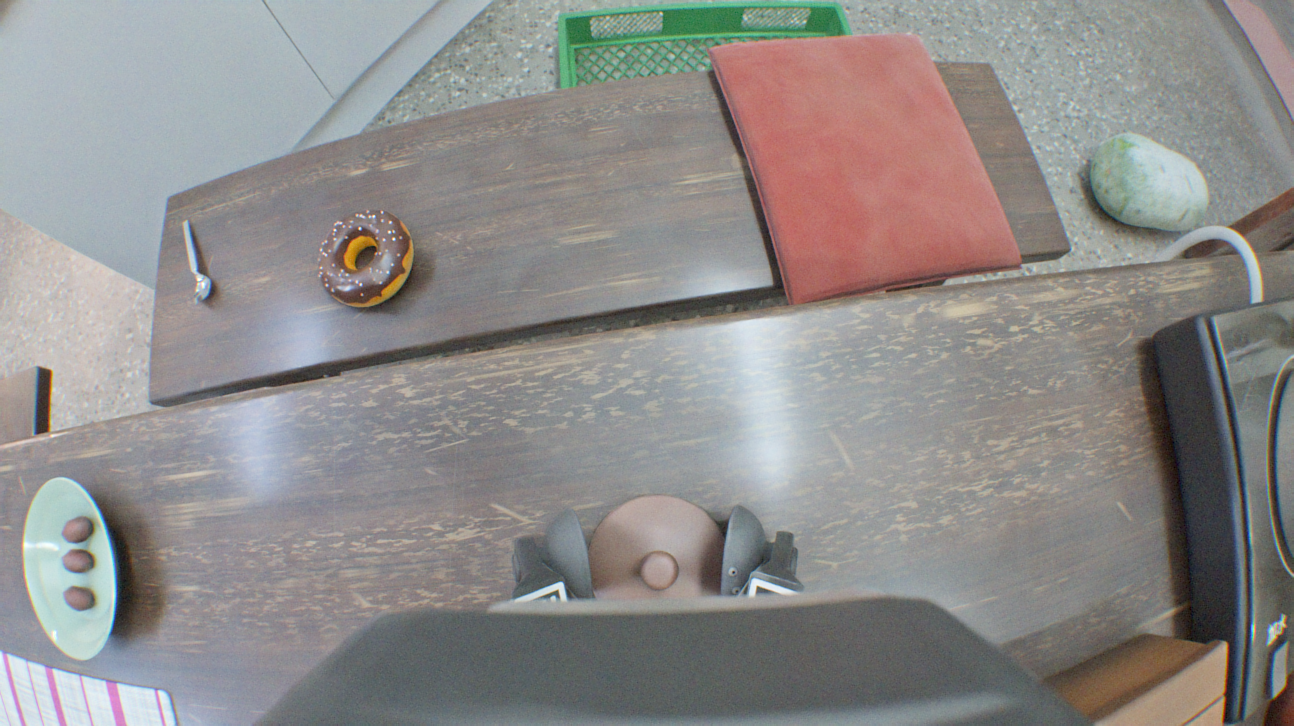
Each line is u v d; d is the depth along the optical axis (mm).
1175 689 161
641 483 243
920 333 257
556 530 205
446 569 235
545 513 241
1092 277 264
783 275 528
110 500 238
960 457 245
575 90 596
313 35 817
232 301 547
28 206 498
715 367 254
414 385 252
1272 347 200
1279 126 1188
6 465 240
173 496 240
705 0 1171
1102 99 1142
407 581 234
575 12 1162
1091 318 259
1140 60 1186
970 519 239
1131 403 250
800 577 235
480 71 1127
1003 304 260
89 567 221
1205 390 210
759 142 540
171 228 568
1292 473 170
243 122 803
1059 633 226
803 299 515
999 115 597
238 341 537
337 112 1006
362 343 536
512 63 1131
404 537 238
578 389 252
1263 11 1388
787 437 247
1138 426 247
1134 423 247
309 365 532
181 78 641
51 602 212
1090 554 234
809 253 513
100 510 223
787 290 524
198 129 727
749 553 198
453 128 587
